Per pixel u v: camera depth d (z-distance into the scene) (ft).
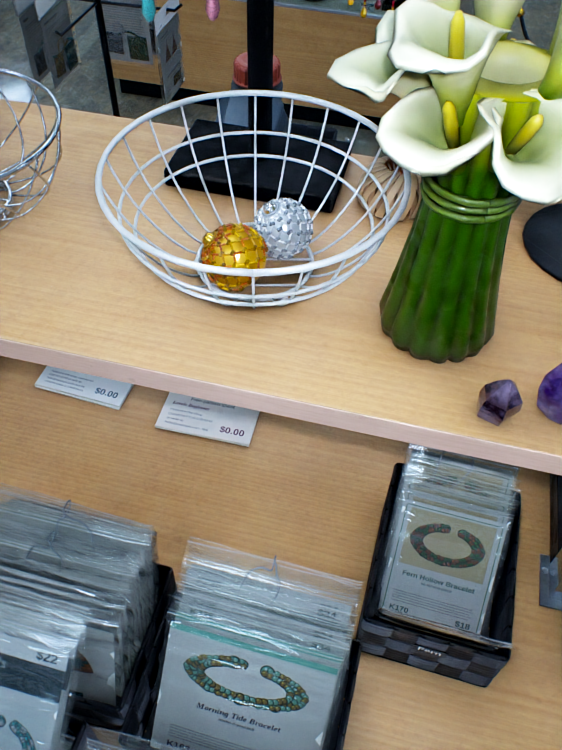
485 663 2.346
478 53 1.313
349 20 9.070
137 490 3.018
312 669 2.161
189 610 2.263
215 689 2.243
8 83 10.948
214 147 2.720
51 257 2.387
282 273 1.782
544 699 2.500
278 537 2.889
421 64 1.328
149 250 1.824
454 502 2.599
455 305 1.964
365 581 2.773
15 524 2.334
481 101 1.490
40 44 3.844
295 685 2.180
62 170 2.721
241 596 2.277
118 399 3.309
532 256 2.427
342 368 2.090
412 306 2.023
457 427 1.958
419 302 2.012
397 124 1.541
